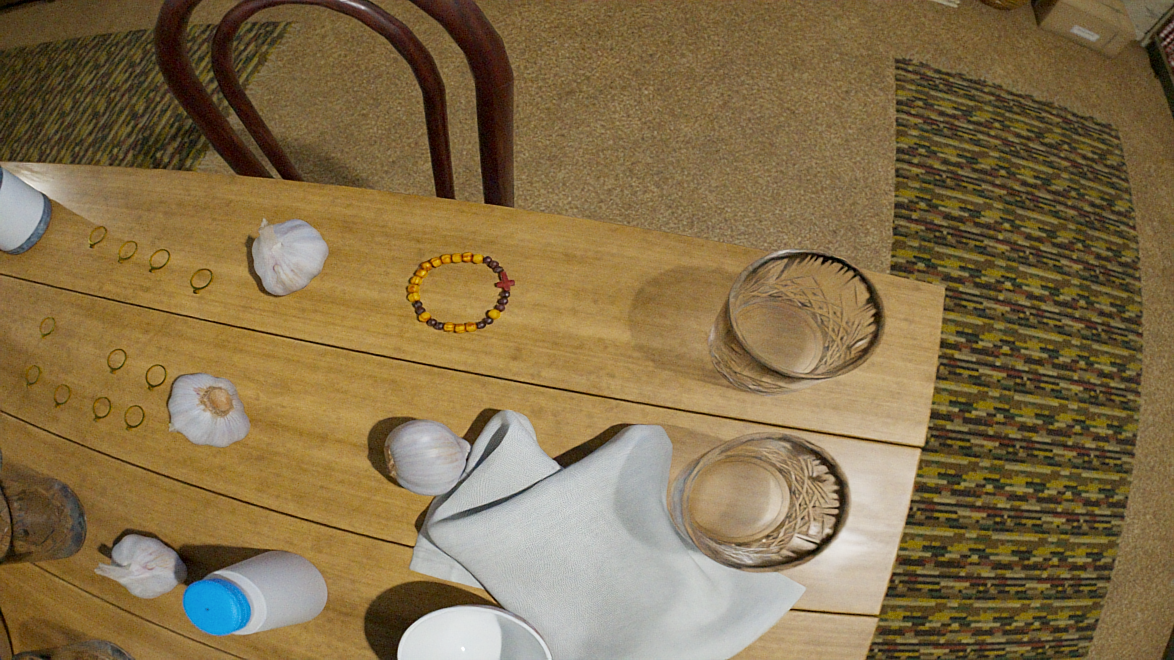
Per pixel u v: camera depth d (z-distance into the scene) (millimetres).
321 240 448
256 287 470
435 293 469
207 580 316
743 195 1309
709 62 1400
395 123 1355
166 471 433
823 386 452
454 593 415
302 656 399
